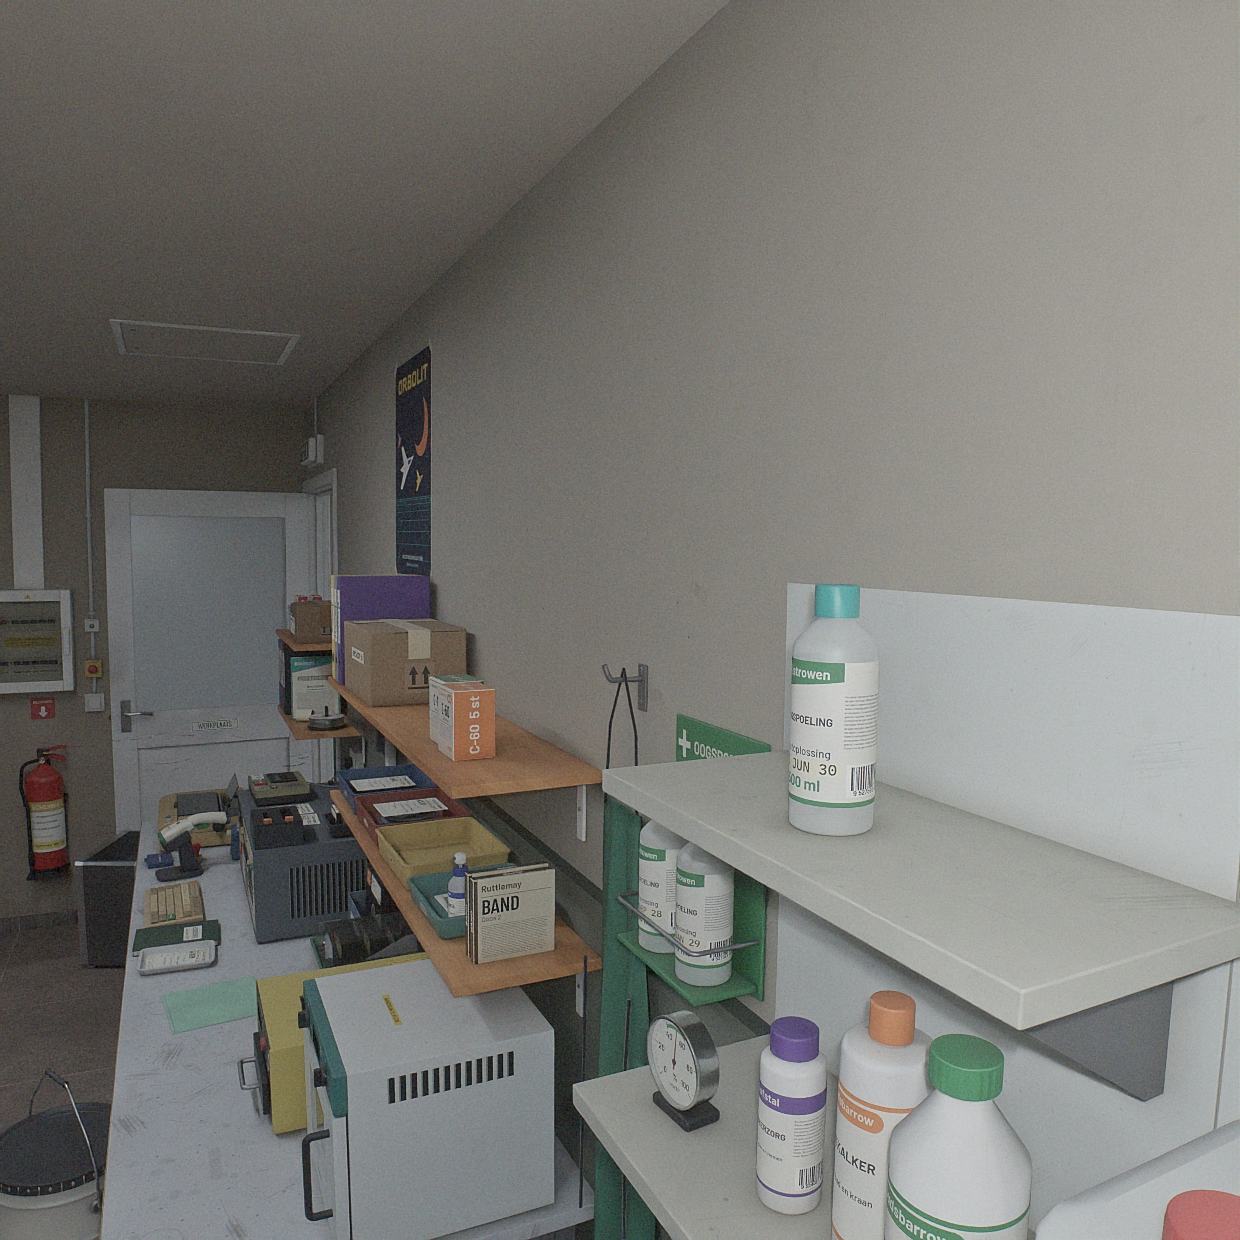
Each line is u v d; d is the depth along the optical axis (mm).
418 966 1673
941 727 808
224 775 4500
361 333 2890
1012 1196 529
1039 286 705
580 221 1490
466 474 2095
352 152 1524
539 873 1475
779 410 1017
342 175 1623
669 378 1238
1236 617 575
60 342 2996
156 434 4360
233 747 4510
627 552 1365
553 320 1604
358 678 2084
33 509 4126
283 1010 1778
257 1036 1842
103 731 4357
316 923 2519
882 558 875
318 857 2508
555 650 1632
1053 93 685
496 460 1901
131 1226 1411
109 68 1230
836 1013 947
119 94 1306
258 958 2378
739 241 1078
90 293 2395
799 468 987
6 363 3347
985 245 751
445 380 2238
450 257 2106
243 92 1309
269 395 4141
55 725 4267
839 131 910
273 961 2363
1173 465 613
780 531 1021
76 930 4275
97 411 4245
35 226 1866
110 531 4181
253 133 1447
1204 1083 596
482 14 1113
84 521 4257
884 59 848
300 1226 1429
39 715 4234
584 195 1473
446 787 1368
